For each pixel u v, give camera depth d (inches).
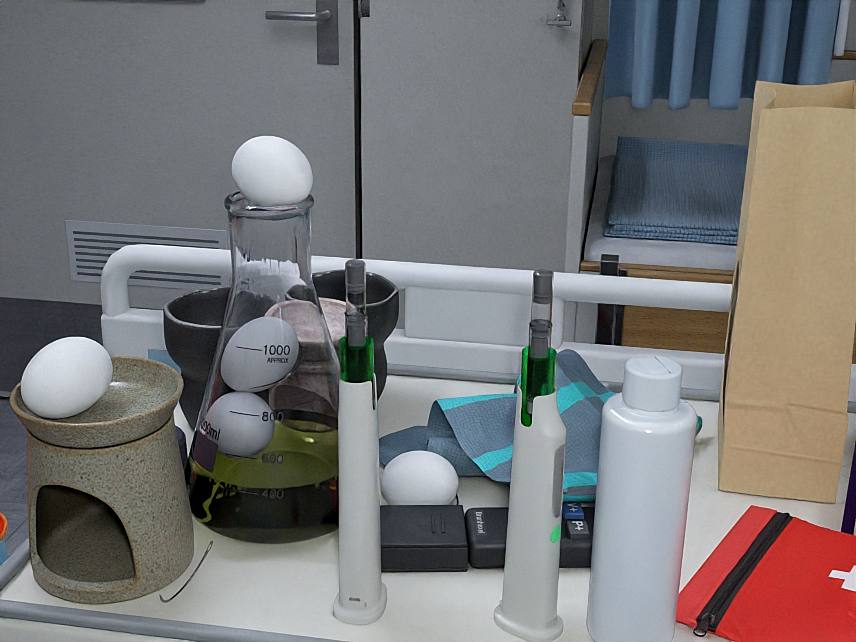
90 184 111.94
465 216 104.28
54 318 117.89
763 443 31.71
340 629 26.34
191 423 35.12
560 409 31.81
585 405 32.13
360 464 25.29
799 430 31.41
